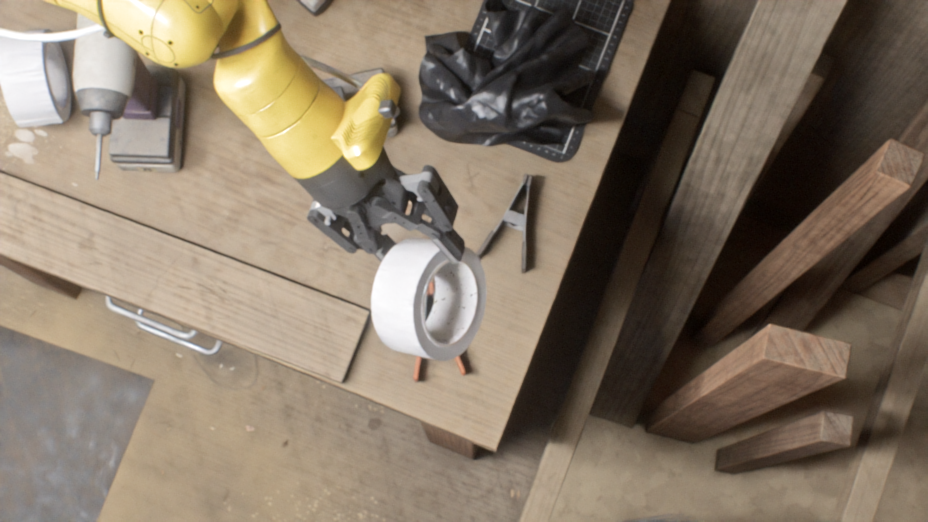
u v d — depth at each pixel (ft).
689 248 6.409
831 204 5.051
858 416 8.031
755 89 5.432
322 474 8.126
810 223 5.364
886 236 7.360
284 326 5.307
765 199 8.229
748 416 6.290
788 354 4.774
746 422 8.031
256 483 8.121
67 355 8.266
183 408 8.209
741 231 8.244
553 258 5.409
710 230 6.249
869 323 8.132
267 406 8.205
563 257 5.409
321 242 5.432
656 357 7.282
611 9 5.585
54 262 5.365
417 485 8.108
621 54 5.563
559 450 6.115
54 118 5.339
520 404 8.190
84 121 5.534
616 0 5.592
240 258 5.423
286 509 8.091
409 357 5.342
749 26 5.175
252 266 5.417
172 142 5.343
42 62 5.214
